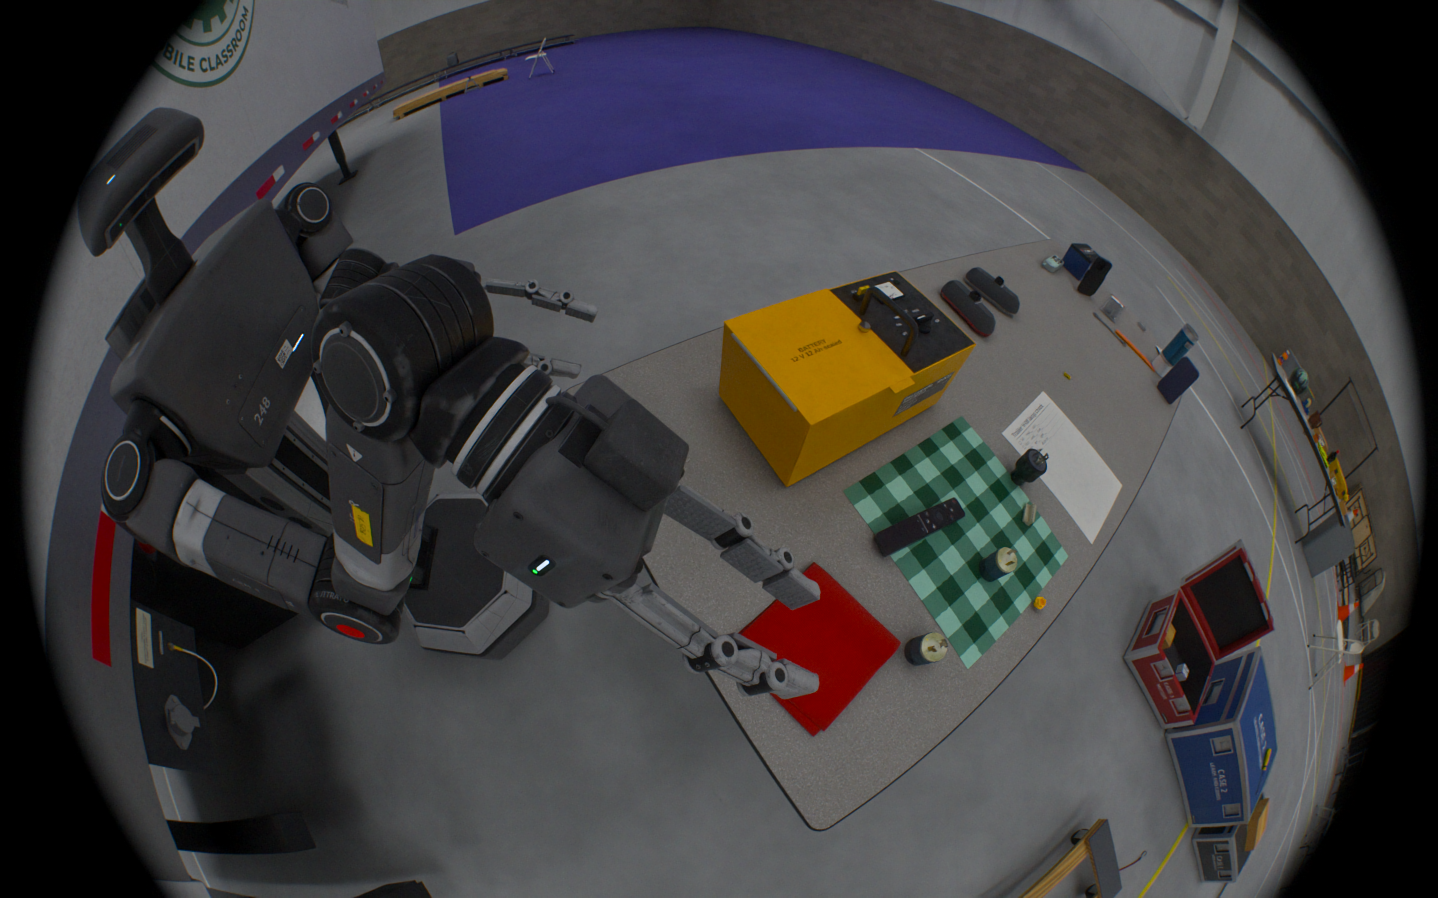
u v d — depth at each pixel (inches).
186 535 6.74
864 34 288.20
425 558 38.60
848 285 24.23
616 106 142.98
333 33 43.41
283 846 12.41
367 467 6.71
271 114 27.30
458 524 41.61
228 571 8.14
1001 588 22.09
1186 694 37.45
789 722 18.57
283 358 13.75
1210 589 38.27
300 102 37.61
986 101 244.11
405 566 10.50
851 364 20.83
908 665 20.01
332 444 6.46
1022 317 35.18
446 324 5.90
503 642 40.14
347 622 10.71
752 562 10.54
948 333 22.92
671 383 27.84
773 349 20.96
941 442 26.83
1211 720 28.66
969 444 26.94
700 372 28.42
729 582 21.88
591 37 376.66
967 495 25.00
